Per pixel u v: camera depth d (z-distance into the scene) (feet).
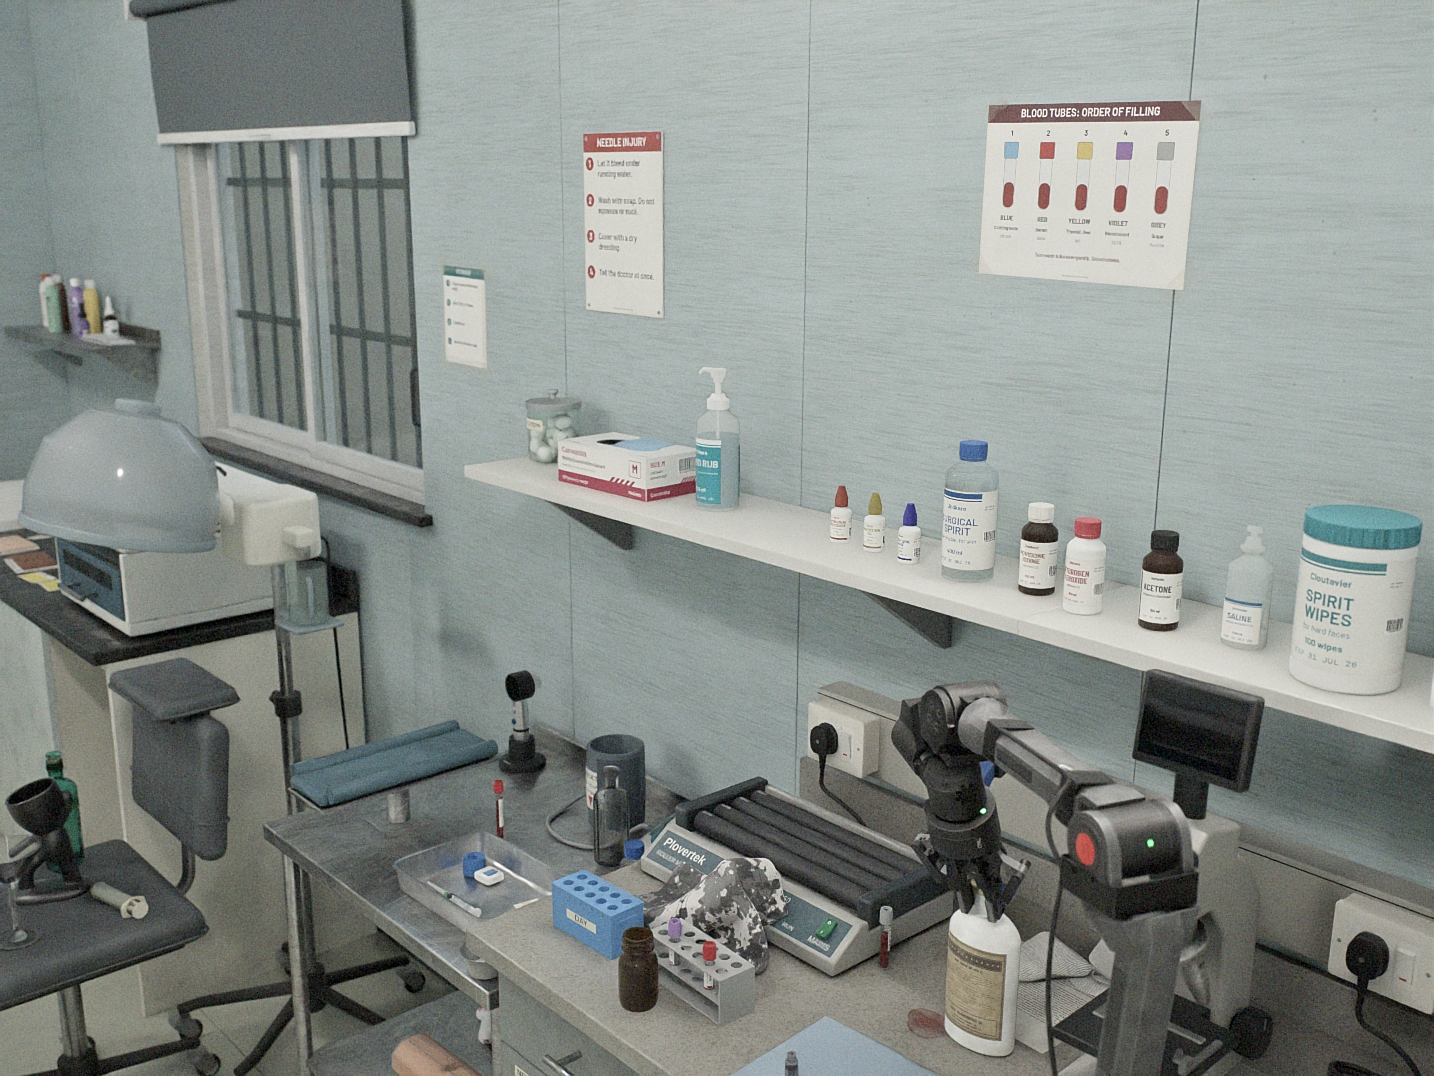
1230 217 5.244
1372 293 4.905
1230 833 4.508
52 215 14.838
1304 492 5.202
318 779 7.713
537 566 9.069
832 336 6.833
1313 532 4.582
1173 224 5.415
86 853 9.465
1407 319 4.832
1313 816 5.380
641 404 8.013
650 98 7.539
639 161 7.665
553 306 8.488
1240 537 5.419
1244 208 5.198
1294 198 5.055
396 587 10.522
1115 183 5.570
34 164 14.703
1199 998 4.604
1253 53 5.081
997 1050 5.257
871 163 6.479
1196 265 5.375
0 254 14.649
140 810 10.113
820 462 7.030
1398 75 4.728
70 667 10.834
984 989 5.213
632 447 7.589
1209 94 5.228
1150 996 3.848
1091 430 5.836
